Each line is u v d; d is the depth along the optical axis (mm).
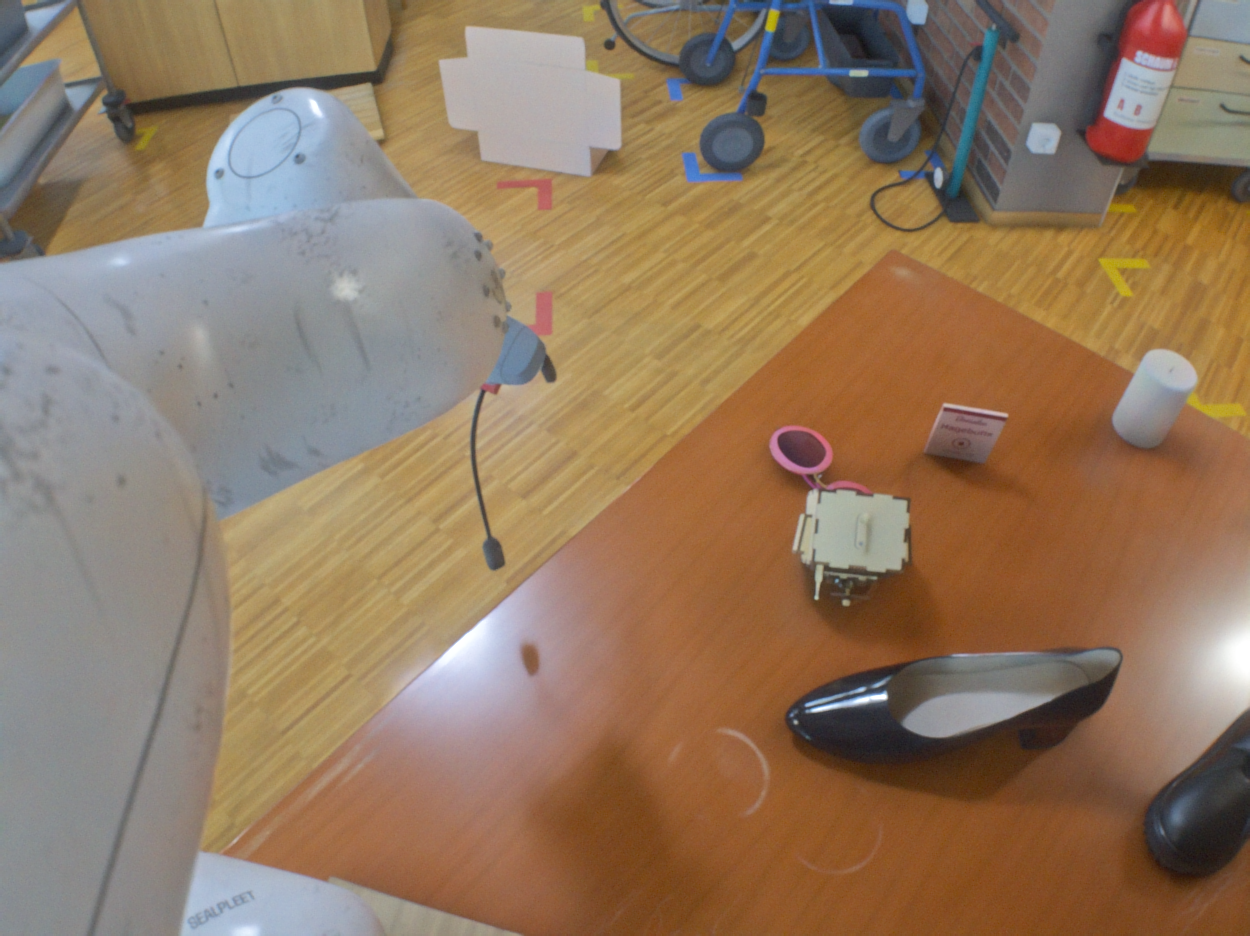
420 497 1786
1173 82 2137
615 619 755
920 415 902
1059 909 586
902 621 749
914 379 936
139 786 95
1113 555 786
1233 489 833
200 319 215
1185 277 2248
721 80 2877
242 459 228
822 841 630
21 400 89
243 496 236
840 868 616
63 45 3479
